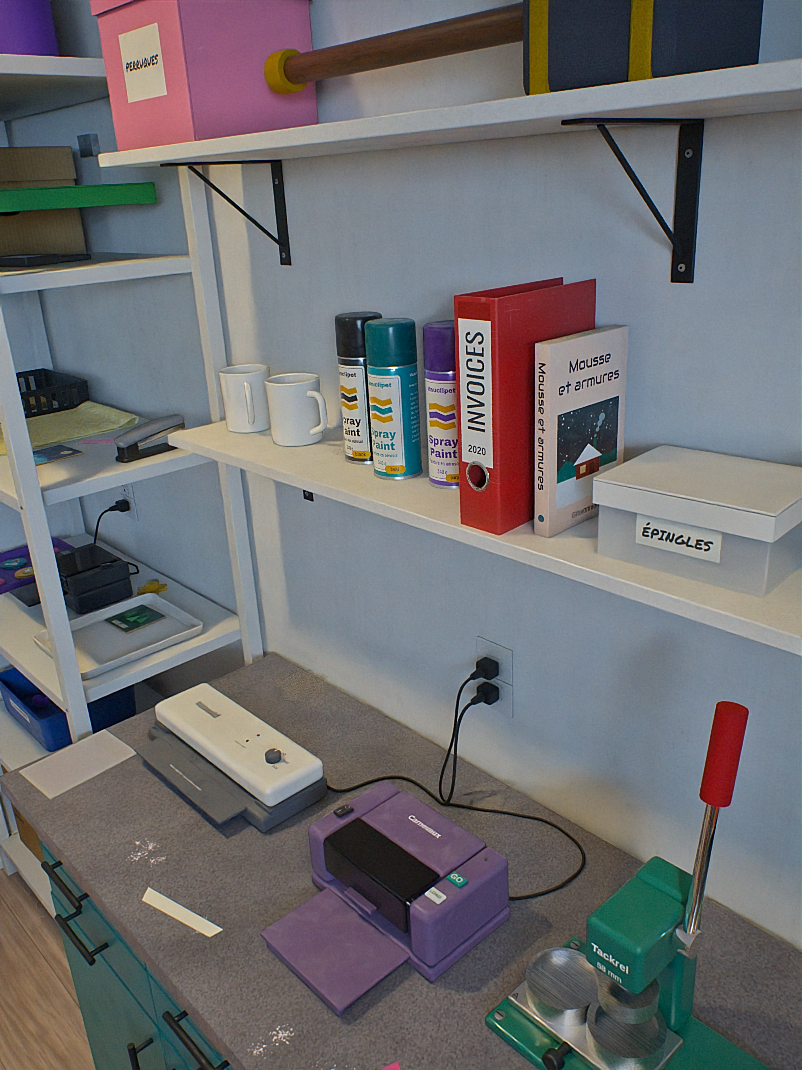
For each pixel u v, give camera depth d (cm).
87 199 144.4
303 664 174.4
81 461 162.0
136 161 119.6
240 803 130.3
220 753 135.4
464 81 105.6
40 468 159.2
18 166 165.8
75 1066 190.8
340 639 161.7
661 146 90.0
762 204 84.3
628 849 122.7
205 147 106.9
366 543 147.2
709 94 61.3
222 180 147.4
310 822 130.1
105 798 137.8
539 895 114.3
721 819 109.3
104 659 170.3
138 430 160.5
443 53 91.2
